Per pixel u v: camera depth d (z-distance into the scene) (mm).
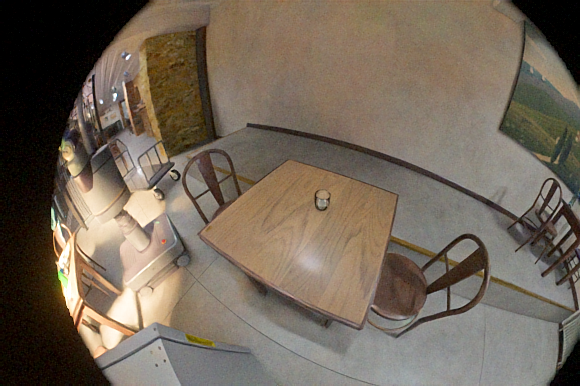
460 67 997
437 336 956
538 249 1185
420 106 1468
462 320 1029
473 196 1735
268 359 802
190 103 2338
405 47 1118
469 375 668
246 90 2141
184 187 786
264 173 1562
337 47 1367
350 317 437
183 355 249
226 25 1379
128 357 126
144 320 690
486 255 495
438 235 1215
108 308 550
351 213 744
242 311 1003
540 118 734
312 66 1617
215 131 3027
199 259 1218
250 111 2385
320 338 953
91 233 926
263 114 2337
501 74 789
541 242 1290
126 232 695
